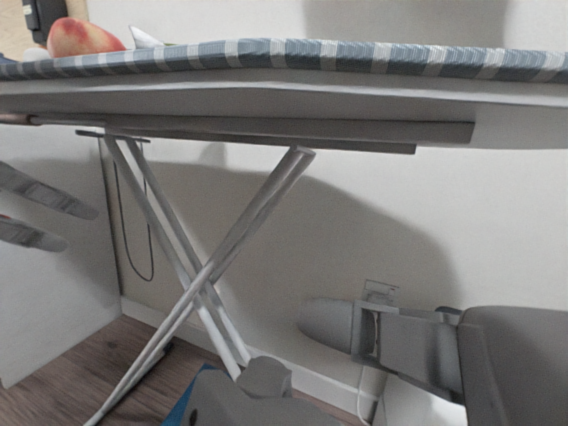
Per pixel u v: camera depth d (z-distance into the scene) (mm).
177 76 144
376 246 519
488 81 116
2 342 599
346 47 112
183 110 215
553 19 345
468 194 434
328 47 113
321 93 126
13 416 564
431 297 502
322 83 124
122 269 895
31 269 633
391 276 523
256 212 277
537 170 391
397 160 464
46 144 622
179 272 384
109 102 208
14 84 207
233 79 131
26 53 448
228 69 131
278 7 477
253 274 666
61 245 283
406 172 463
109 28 645
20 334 632
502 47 371
